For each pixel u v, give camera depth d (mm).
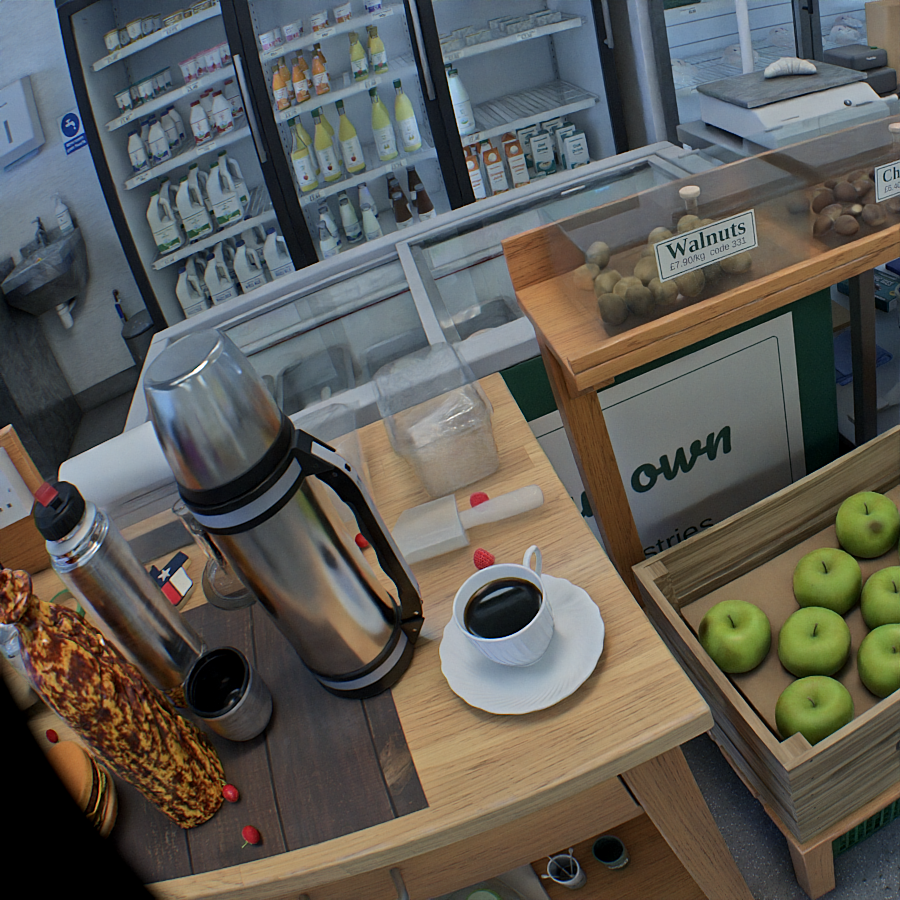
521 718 520
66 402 2430
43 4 1850
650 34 2815
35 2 1816
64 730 418
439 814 437
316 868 377
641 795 588
